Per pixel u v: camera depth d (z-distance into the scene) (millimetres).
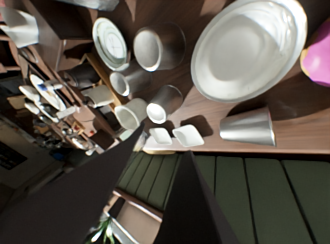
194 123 283
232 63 171
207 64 185
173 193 93
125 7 190
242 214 426
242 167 549
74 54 263
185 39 180
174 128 331
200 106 244
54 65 265
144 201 740
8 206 2107
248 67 165
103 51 253
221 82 192
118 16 204
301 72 145
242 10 125
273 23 123
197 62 175
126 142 60
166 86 246
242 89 171
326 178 382
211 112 241
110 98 329
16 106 1308
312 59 116
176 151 921
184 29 172
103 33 228
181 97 248
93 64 287
